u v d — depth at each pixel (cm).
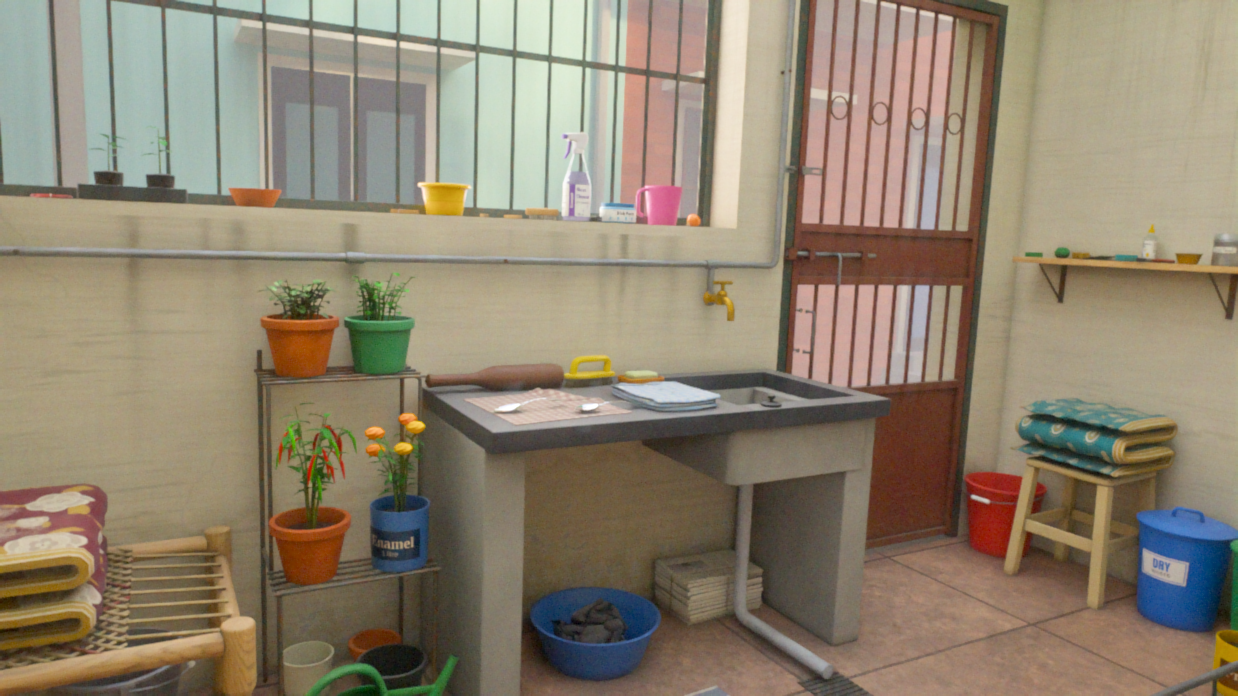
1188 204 281.7
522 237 235.9
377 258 213.7
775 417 216.9
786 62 266.8
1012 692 224.4
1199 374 280.3
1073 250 317.3
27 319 183.8
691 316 266.6
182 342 198.8
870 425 240.7
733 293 273.2
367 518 225.7
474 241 229.4
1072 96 315.8
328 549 186.6
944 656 242.7
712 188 281.0
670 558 272.9
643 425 198.0
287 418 212.4
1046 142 325.5
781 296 282.8
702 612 257.3
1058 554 320.1
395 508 198.7
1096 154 308.5
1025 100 327.2
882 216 301.2
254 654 156.2
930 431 329.4
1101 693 225.6
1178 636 261.0
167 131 205.4
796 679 226.8
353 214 213.3
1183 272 283.7
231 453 207.3
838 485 241.6
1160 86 288.3
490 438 181.5
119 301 191.5
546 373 229.5
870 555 318.9
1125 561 303.8
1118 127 301.2
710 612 258.8
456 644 207.3
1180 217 284.0
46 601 146.4
